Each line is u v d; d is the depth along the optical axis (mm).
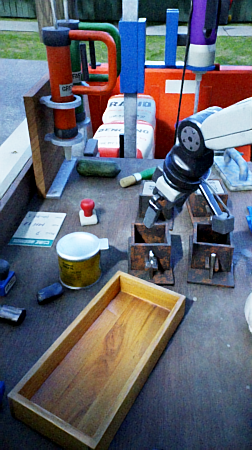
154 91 2960
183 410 632
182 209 1129
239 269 912
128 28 1401
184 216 1098
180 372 687
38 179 1142
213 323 777
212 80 2908
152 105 2578
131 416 624
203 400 646
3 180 1439
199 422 618
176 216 1098
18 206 1066
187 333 756
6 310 773
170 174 575
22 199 1095
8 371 689
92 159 1408
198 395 653
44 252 959
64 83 1037
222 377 681
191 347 730
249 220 1062
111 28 1100
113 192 1209
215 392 658
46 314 794
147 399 646
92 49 1133
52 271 901
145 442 593
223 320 784
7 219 993
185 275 892
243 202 1165
